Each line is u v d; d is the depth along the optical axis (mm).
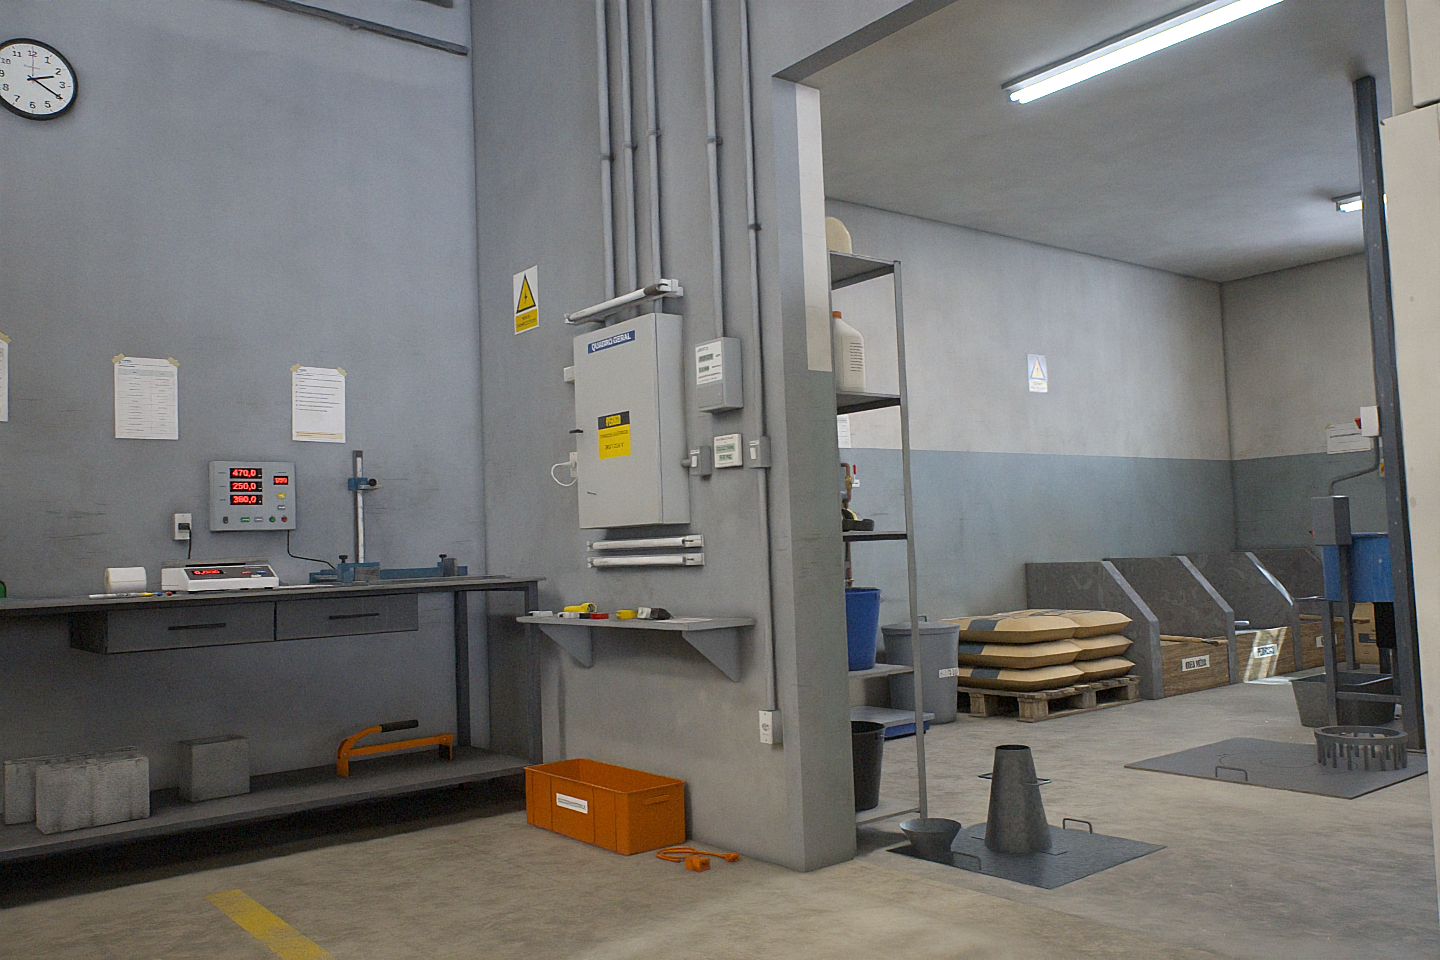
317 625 3887
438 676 4853
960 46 4558
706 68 3729
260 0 4555
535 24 4702
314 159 4681
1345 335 8355
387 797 4681
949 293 7069
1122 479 8077
